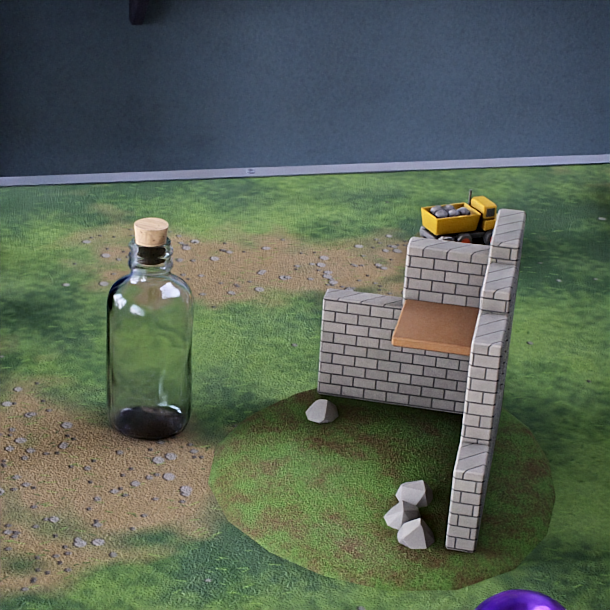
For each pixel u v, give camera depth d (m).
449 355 0.724
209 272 0.889
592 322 0.844
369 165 1.059
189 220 0.961
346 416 0.731
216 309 0.844
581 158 1.087
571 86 2.658
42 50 2.450
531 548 0.641
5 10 2.410
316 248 0.926
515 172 1.059
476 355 0.617
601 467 0.703
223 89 2.538
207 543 0.638
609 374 0.788
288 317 0.838
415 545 0.632
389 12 2.534
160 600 0.601
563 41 2.617
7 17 2.415
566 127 2.692
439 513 0.656
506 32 2.590
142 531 0.644
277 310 0.845
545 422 0.740
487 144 2.677
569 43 2.621
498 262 0.664
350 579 0.616
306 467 0.687
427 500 0.662
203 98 2.538
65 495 0.668
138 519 0.652
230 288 0.870
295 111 2.580
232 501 0.661
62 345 0.798
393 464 0.691
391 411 0.737
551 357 0.804
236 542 0.639
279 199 0.999
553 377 0.783
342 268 0.900
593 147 2.720
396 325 0.691
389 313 0.722
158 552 0.631
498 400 0.680
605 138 2.716
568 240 0.950
